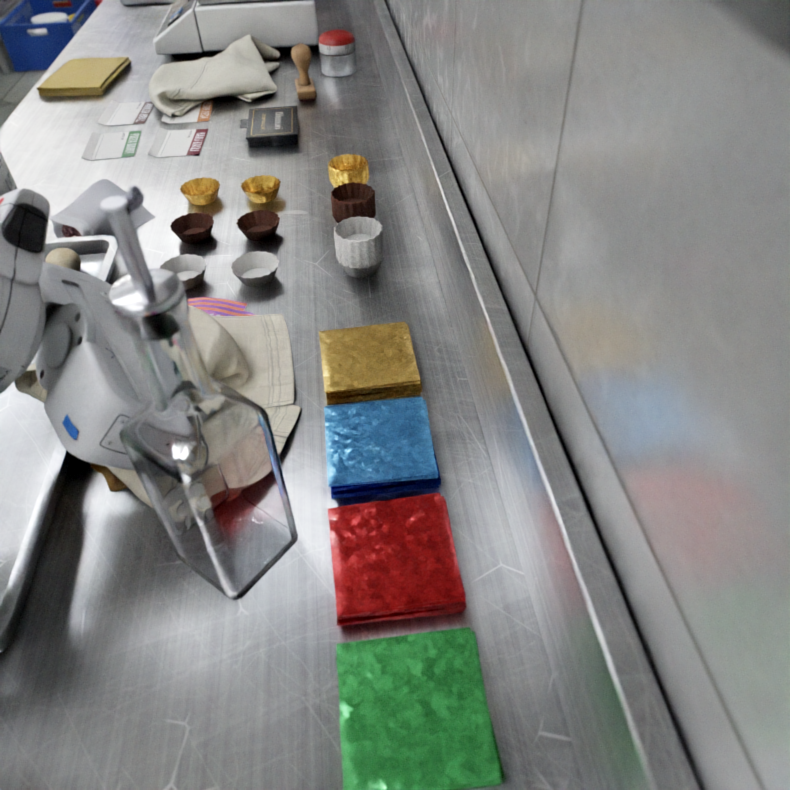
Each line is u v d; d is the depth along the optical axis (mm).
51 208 788
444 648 370
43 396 507
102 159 884
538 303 400
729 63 190
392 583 400
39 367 443
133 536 447
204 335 538
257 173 845
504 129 438
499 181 464
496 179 472
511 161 429
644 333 261
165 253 709
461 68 553
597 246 300
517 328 455
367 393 533
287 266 686
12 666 384
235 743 351
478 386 505
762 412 191
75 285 489
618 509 306
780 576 190
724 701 228
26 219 392
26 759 347
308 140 916
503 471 447
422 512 437
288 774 340
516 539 428
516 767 340
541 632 387
